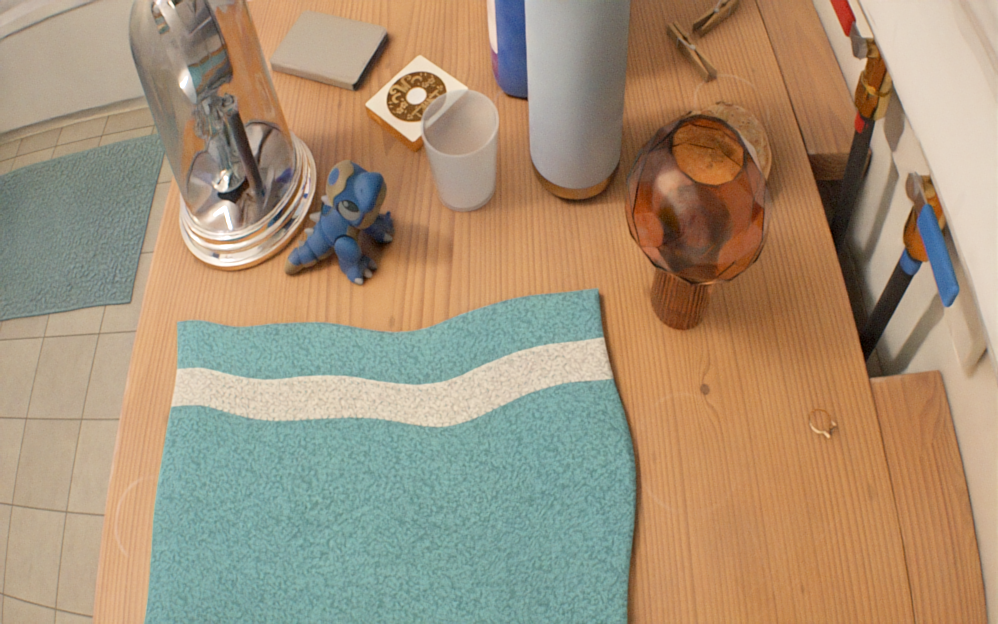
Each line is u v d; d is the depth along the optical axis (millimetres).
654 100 705
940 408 537
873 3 90
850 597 474
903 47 83
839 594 476
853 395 548
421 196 660
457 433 547
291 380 573
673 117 693
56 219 1903
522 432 545
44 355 1691
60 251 1843
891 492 508
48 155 2050
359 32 757
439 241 636
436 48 754
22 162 2051
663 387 562
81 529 1465
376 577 498
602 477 523
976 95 67
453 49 752
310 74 735
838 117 690
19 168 2031
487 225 642
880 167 659
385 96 706
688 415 549
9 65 1859
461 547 506
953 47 71
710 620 476
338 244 598
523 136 689
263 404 564
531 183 661
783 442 534
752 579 487
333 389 567
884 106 552
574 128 583
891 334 654
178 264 640
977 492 490
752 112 694
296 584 496
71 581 1404
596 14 508
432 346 579
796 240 620
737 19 762
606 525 506
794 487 517
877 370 687
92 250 1839
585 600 483
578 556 498
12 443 1569
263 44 778
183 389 569
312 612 487
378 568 501
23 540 1445
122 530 520
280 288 621
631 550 504
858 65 686
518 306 593
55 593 1388
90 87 1986
